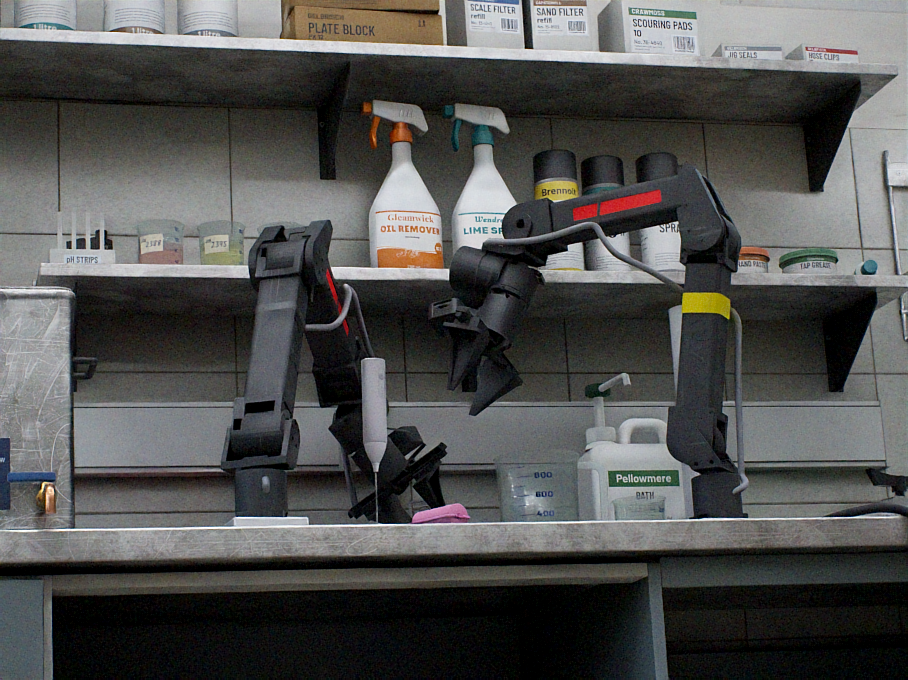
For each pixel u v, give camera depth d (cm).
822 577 255.8
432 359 312.4
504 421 309.1
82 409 294.8
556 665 285.8
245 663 293.6
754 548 250.5
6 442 239.3
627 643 257.6
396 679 298.1
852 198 335.7
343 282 292.2
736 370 268.9
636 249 324.6
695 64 309.7
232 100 312.6
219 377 304.1
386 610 291.0
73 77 300.3
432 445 305.6
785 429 319.4
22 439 240.0
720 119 332.4
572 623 279.1
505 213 305.2
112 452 294.4
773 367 325.2
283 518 240.8
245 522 239.2
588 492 299.5
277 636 295.6
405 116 306.9
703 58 310.2
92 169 307.2
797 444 319.3
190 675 291.4
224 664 292.9
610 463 298.1
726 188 330.8
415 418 306.0
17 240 302.0
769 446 318.1
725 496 261.6
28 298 244.0
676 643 310.7
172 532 234.4
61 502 239.3
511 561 249.8
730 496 261.8
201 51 293.4
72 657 288.2
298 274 260.4
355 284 293.6
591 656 271.2
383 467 284.9
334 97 309.8
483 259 282.0
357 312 279.3
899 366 330.4
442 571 244.8
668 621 311.2
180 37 291.7
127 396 300.3
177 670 291.1
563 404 312.3
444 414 307.2
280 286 260.0
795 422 320.1
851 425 322.2
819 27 342.6
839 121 325.6
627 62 307.1
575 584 274.3
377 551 239.4
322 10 302.9
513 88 314.1
